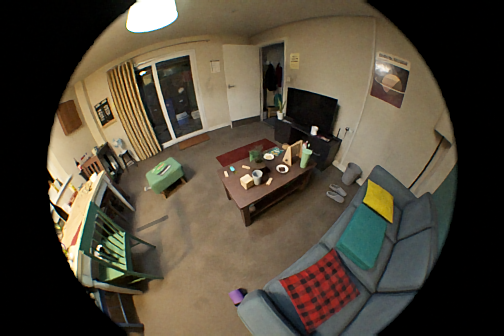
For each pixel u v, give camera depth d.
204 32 1.318
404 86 0.472
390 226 0.598
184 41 1.358
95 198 0.580
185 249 0.995
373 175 0.953
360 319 0.179
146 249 0.915
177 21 0.693
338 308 0.279
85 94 0.628
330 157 1.640
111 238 0.552
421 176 0.593
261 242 1.075
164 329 0.326
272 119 3.382
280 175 1.110
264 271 0.868
